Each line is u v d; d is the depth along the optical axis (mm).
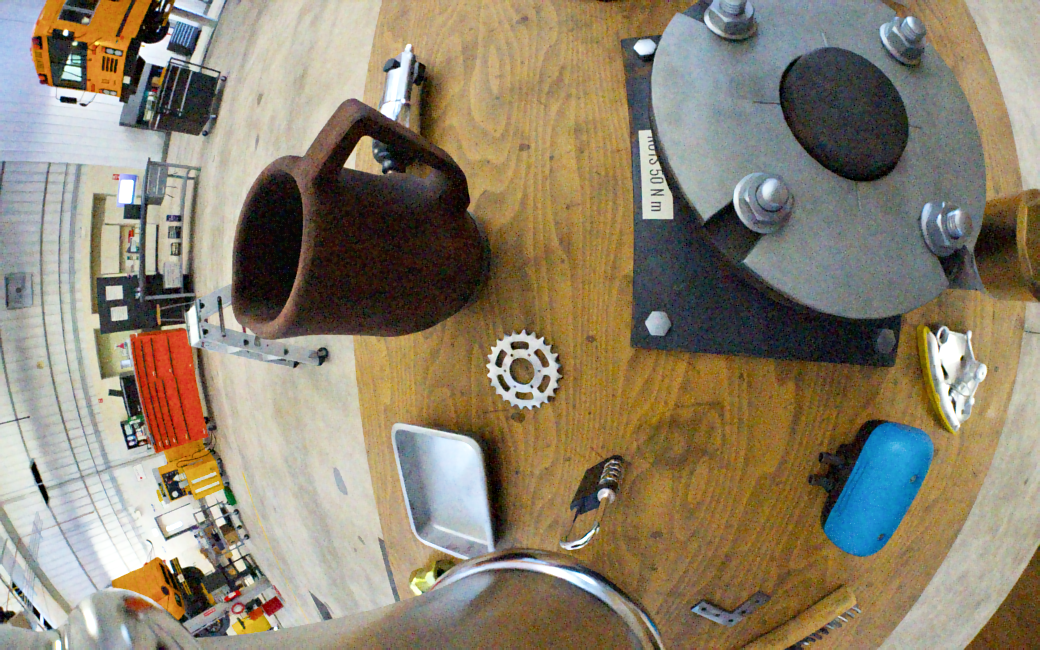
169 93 2193
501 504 307
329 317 155
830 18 62
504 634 57
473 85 261
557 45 220
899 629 471
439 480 337
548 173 244
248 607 6551
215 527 4035
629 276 228
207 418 4070
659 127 113
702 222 116
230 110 2620
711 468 214
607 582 106
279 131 1948
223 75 2934
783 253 99
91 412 4513
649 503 240
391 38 299
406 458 331
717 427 210
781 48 79
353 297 159
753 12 74
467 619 61
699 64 99
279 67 1970
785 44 78
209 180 3004
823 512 155
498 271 275
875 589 133
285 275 194
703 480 218
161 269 6167
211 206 2937
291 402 2178
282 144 1924
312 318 145
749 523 201
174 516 6738
